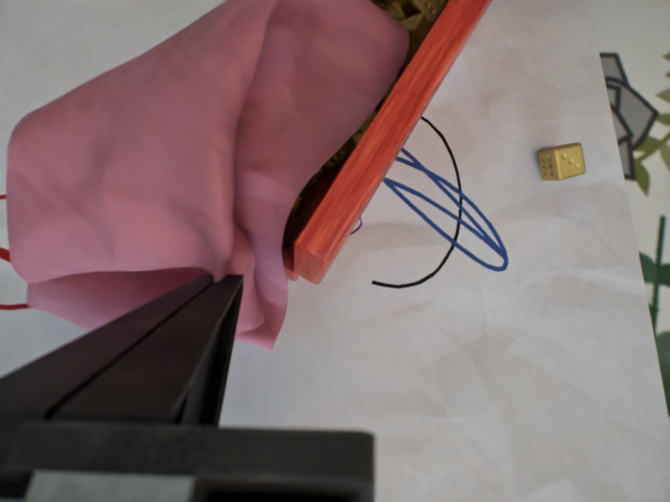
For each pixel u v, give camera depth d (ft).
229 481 0.218
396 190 0.808
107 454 0.222
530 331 0.765
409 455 0.712
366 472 0.215
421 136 0.834
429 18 0.764
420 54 0.545
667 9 0.927
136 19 0.858
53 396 0.266
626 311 0.781
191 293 0.477
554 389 0.746
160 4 0.868
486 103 0.855
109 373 0.296
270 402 0.719
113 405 0.257
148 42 0.848
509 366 0.750
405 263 0.780
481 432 0.725
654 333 0.776
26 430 0.230
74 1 0.860
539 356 0.756
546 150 0.790
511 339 0.760
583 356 0.760
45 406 0.255
